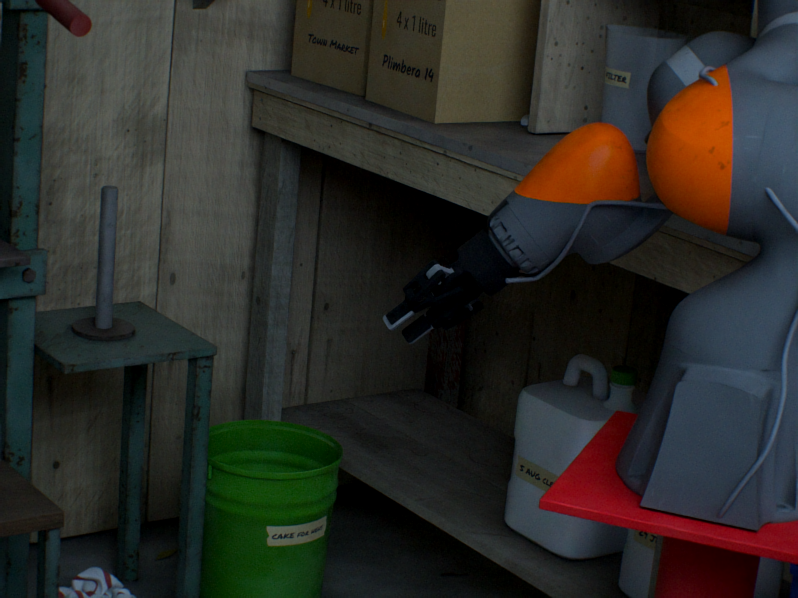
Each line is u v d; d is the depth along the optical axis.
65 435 3.288
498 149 2.760
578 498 1.871
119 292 3.274
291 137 3.206
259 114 3.287
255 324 3.409
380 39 3.035
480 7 2.910
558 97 2.912
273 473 2.969
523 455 2.991
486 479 3.265
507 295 3.600
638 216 2.217
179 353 2.880
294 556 3.041
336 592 3.273
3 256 2.674
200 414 2.950
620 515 1.835
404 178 2.940
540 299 3.518
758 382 1.820
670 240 2.449
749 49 2.152
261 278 3.377
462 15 2.896
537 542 2.976
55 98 3.088
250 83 3.289
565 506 1.853
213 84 3.269
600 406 2.928
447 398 3.690
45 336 2.887
